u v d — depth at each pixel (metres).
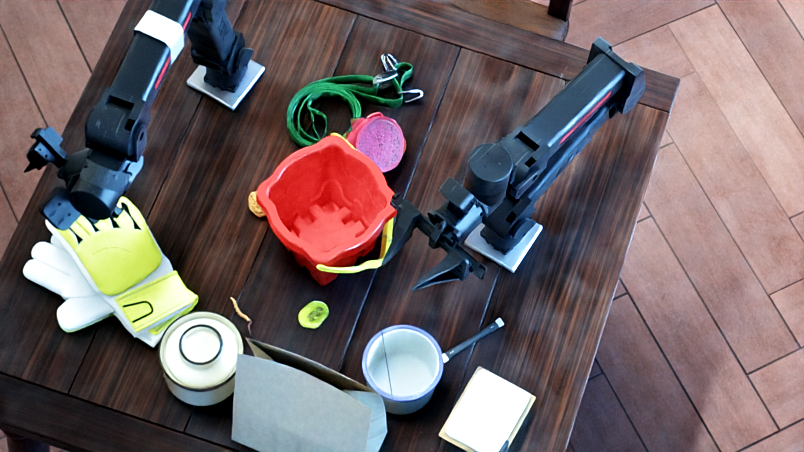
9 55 4.078
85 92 3.210
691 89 4.208
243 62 3.145
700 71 4.231
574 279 3.141
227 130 3.203
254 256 3.103
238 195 3.150
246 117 3.218
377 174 3.017
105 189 2.724
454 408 2.977
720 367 3.909
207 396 2.925
